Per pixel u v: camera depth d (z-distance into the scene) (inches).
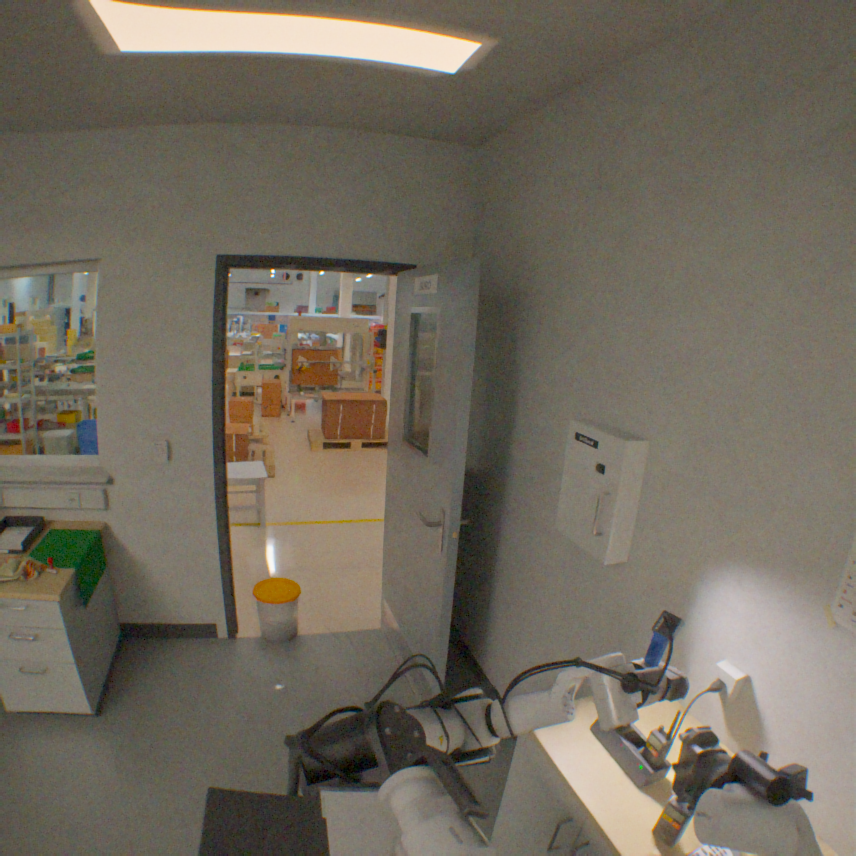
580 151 65.01
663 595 52.13
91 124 72.19
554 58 55.41
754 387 40.88
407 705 92.55
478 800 14.98
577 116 64.50
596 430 59.59
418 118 84.64
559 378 73.87
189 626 104.21
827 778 28.96
